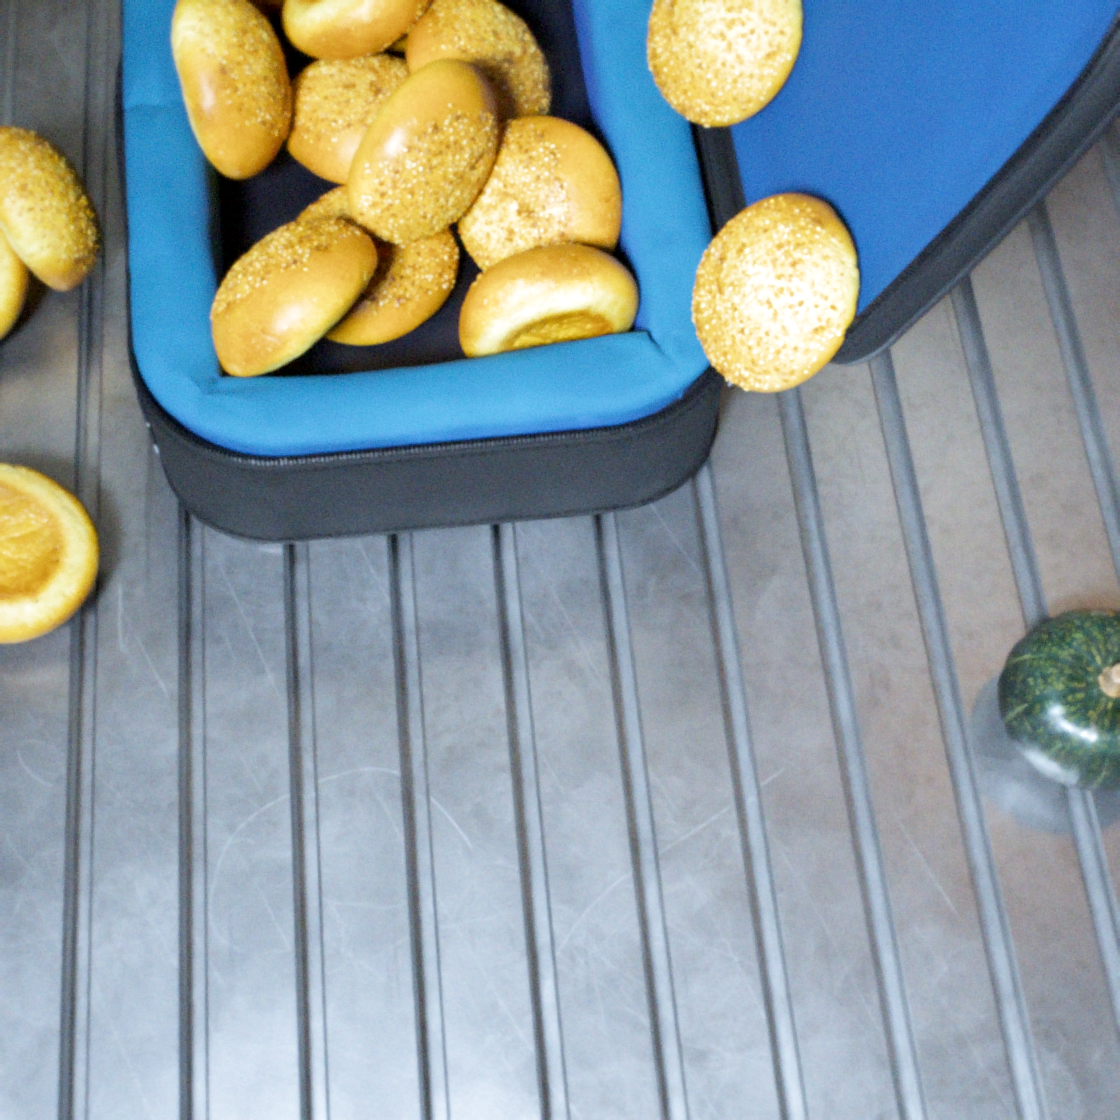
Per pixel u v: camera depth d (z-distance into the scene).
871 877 0.696
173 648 0.718
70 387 0.769
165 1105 0.641
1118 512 0.760
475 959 0.666
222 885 0.676
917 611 0.733
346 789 0.694
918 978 0.667
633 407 0.669
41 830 0.684
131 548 0.737
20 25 0.856
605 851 0.685
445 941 0.669
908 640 0.727
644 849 0.699
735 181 0.718
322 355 0.730
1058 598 0.737
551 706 0.711
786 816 0.693
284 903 0.674
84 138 0.828
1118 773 0.668
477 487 0.699
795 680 0.718
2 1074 0.644
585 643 0.723
